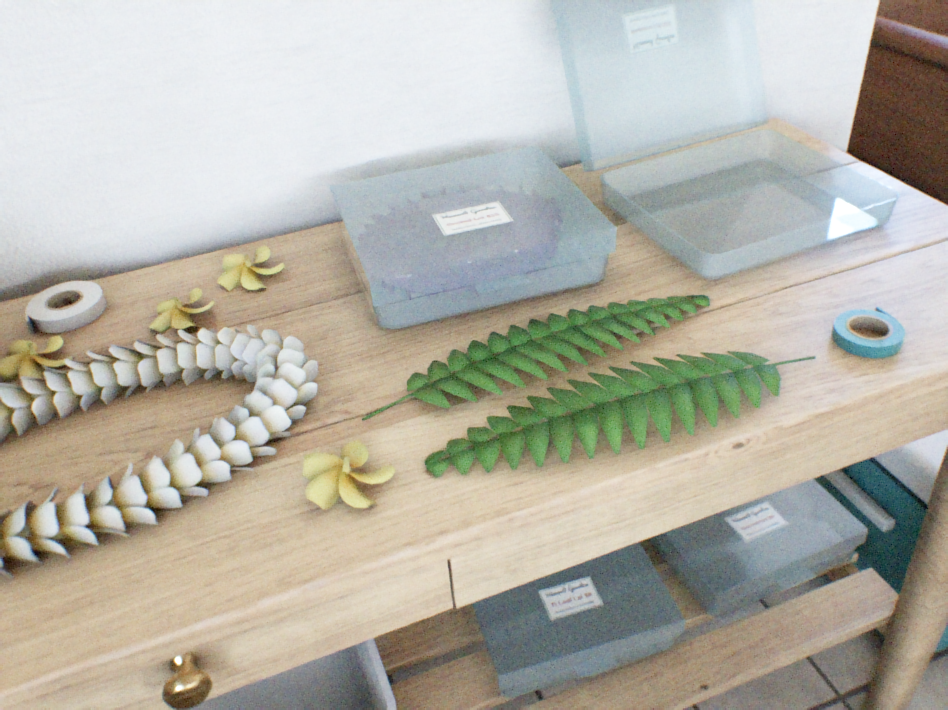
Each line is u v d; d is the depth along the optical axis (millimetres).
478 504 630
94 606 581
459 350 781
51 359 813
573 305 826
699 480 746
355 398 736
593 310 796
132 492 621
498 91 1004
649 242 909
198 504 649
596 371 743
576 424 665
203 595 582
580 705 1040
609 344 748
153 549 617
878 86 1685
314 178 979
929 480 1150
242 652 652
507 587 730
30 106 833
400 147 997
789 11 1090
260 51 883
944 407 825
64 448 711
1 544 600
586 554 745
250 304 866
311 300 864
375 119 967
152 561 608
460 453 661
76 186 889
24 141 848
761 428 674
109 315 867
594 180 1033
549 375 743
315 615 660
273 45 884
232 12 853
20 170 861
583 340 750
